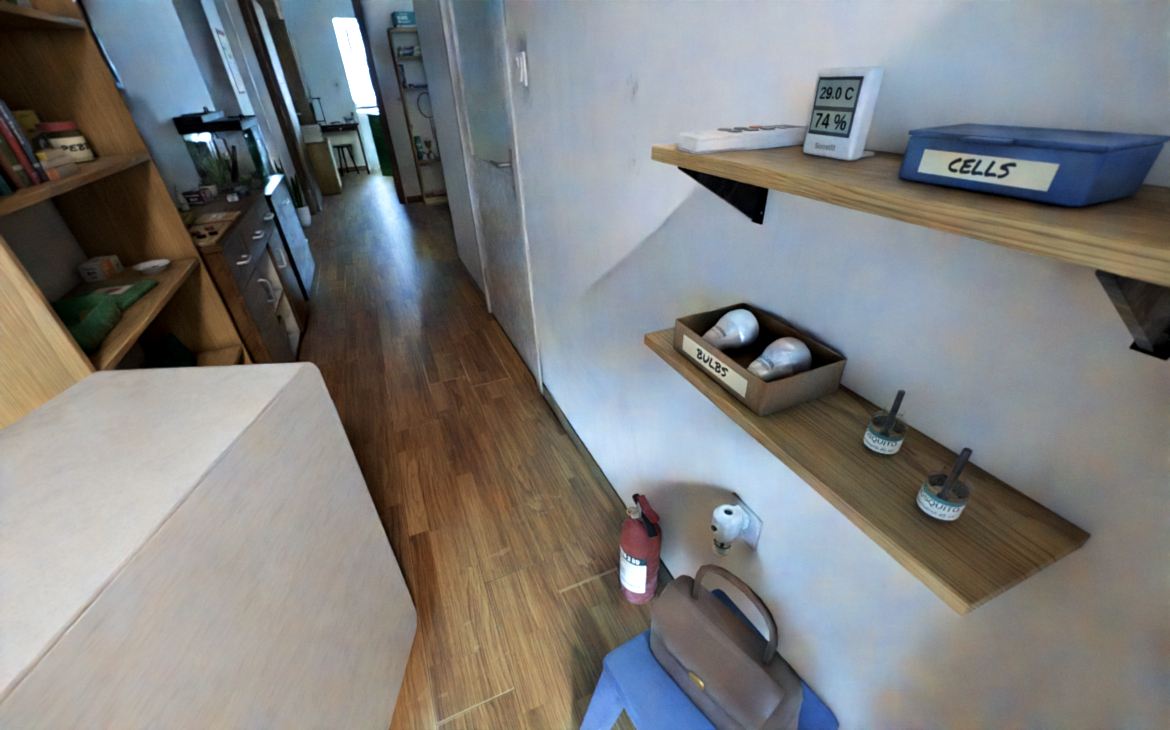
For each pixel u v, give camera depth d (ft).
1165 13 1.041
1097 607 1.422
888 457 1.687
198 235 5.922
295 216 11.641
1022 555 1.337
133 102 7.280
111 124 4.643
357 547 3.264
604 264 4.107
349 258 13.648
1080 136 1.009
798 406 1.959
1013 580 1.279
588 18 3.336
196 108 10.189
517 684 3.909
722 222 2.557
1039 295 1.367
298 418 2.653
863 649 2.365
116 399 2.479
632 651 2.627
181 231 5.264
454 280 11.810
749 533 2.999
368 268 12.843
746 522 2.951
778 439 1.792
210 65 13.653
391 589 3.789
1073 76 1.195
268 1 19.157
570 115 4.003
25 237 4.265
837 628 2.503
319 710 2.738
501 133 6.277
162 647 1.760
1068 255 0.879
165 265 5.015
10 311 2.844
